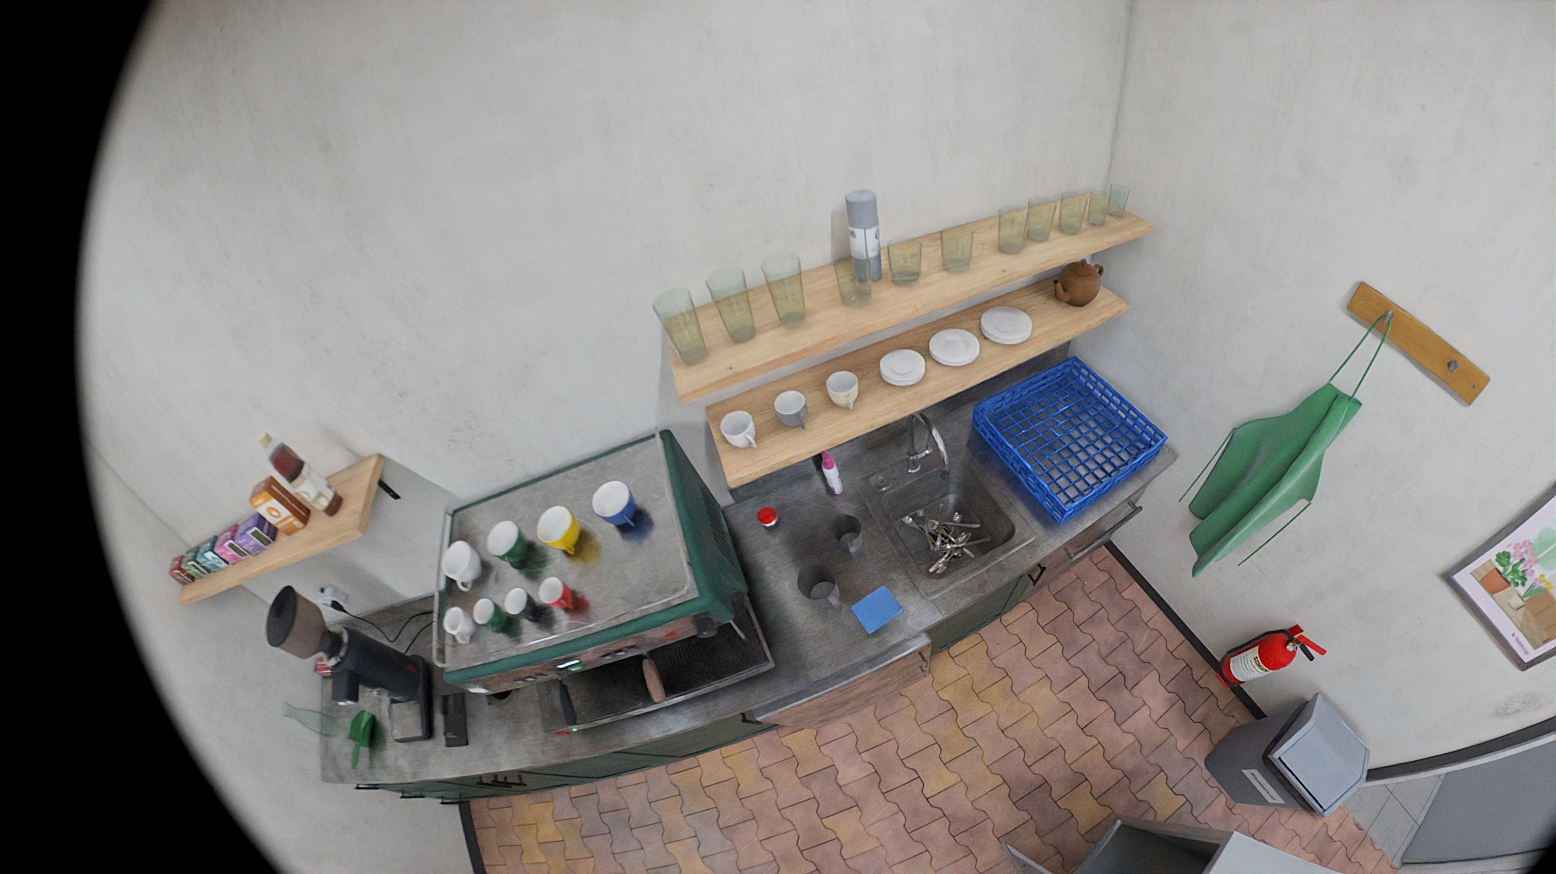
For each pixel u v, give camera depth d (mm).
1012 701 1562
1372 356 772
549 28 516
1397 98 532
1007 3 880
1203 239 1153
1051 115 1137
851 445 1522
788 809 1209
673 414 1107
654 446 1014
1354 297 773
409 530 806
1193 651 1601
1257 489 1117
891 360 1211
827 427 1086
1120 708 1469
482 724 720
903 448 1579
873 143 957
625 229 796
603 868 843
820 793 1273
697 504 1006
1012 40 947
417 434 724
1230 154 974
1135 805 1118
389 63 376
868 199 885
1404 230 624
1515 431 429
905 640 1102
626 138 700
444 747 613
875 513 1385
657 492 916
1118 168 1337
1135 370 1585
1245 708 1326
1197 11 862
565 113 615
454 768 575
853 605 1142
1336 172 733
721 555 999
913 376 1155
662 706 842
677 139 752
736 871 964
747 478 993
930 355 1265
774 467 1016
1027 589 1639
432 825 575
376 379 609
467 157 551
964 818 1182
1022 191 1252
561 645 629
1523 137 306
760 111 799
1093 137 1258
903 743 1448
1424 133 508
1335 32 589
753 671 916
